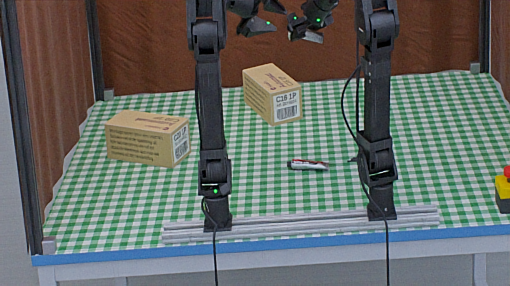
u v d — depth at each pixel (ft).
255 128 10.227
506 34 10.227
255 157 9.627
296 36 8.915
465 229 8.185
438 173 9.041
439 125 9.944
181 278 12.342
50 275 8.389
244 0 8.861
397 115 10.237
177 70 11.212
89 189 9.302
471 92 10.612
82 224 8.718
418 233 8.201
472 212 8.375
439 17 11.031
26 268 12.348
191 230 8.313
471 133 9.725
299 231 8.257
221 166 8.180
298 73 11.241
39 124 8.927
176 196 9.042
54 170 9.430
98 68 11.106
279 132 10.094
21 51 7.924
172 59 11.176
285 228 8.251
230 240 8.276
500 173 8.949
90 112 11.795
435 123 9.993
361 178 8.147
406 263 12.225
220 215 8.231
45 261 8.319
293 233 8.262
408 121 10.086
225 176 8.203
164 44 11.135
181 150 9.657
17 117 7.989
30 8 8.741
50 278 8.396
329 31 11.121
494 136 9.626
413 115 10.206
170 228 8.406
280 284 12.336
